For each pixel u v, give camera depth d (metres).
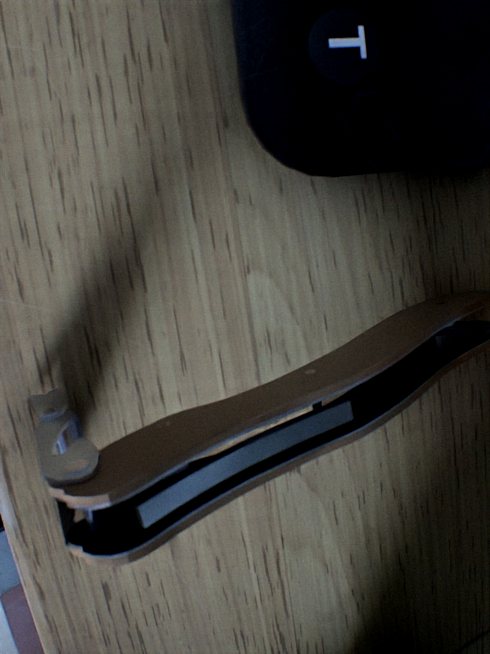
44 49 0.148
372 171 0.151
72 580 0.177
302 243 0.169
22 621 1.125
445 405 0.187
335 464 0.184
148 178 0.159
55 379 0.164
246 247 0.167
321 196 0.168
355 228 0.171
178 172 0.160
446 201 0.174
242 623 0.190
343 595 0.194
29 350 0.162
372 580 0.195
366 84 0.146
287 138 0.145
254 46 0.139
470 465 0.193
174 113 0.157
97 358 0.165
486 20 0.148
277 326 0.172
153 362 0.168
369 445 0.185
